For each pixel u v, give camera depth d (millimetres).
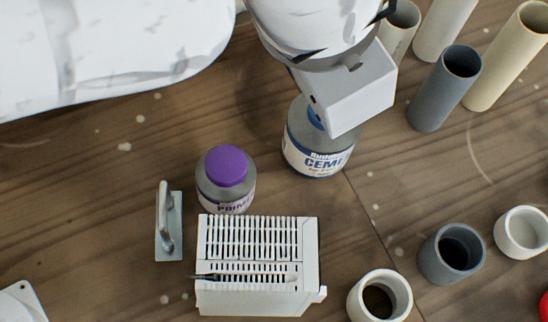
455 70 730
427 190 762
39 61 208
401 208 749
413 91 820
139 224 709
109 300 671
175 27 228
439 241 733
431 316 698
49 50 208
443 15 751
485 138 801
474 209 758
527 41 665
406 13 749
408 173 769
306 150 681
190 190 732
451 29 769
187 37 234
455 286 715
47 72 213
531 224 747
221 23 244
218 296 565
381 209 746
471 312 704
